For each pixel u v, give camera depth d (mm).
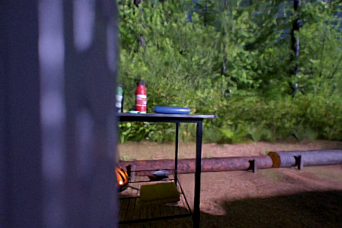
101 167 107
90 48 83
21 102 53
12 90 52
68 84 64
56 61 56
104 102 111
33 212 56
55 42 56
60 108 59
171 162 1662
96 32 94
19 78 52
